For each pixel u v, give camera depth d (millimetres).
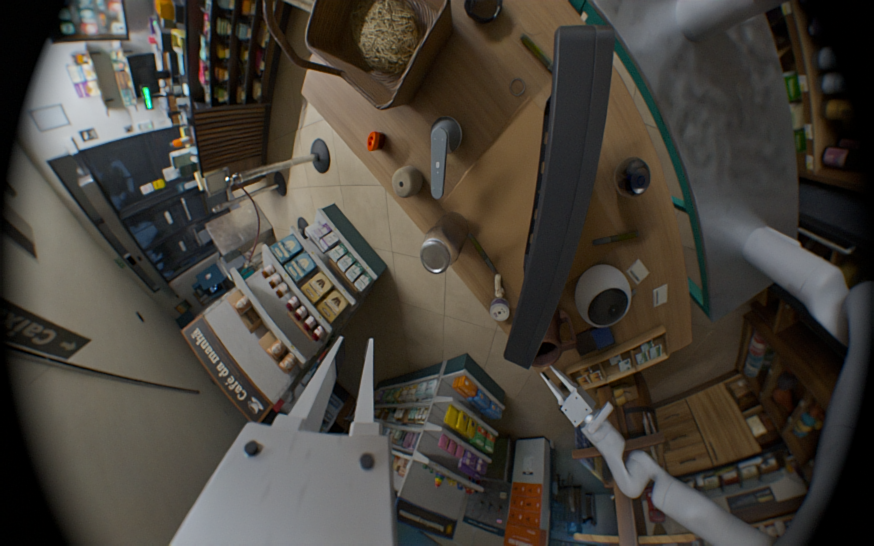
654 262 346
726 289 236
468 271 598
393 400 2895
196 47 508
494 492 2574
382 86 392
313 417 87
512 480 2471
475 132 397
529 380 2064
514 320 228
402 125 445
